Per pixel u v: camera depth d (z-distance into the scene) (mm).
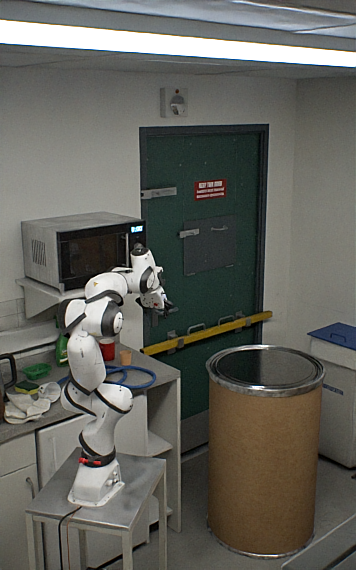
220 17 1356
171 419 3125
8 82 2731
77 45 1250
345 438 3725
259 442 2908
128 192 3261
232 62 2598
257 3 1159
